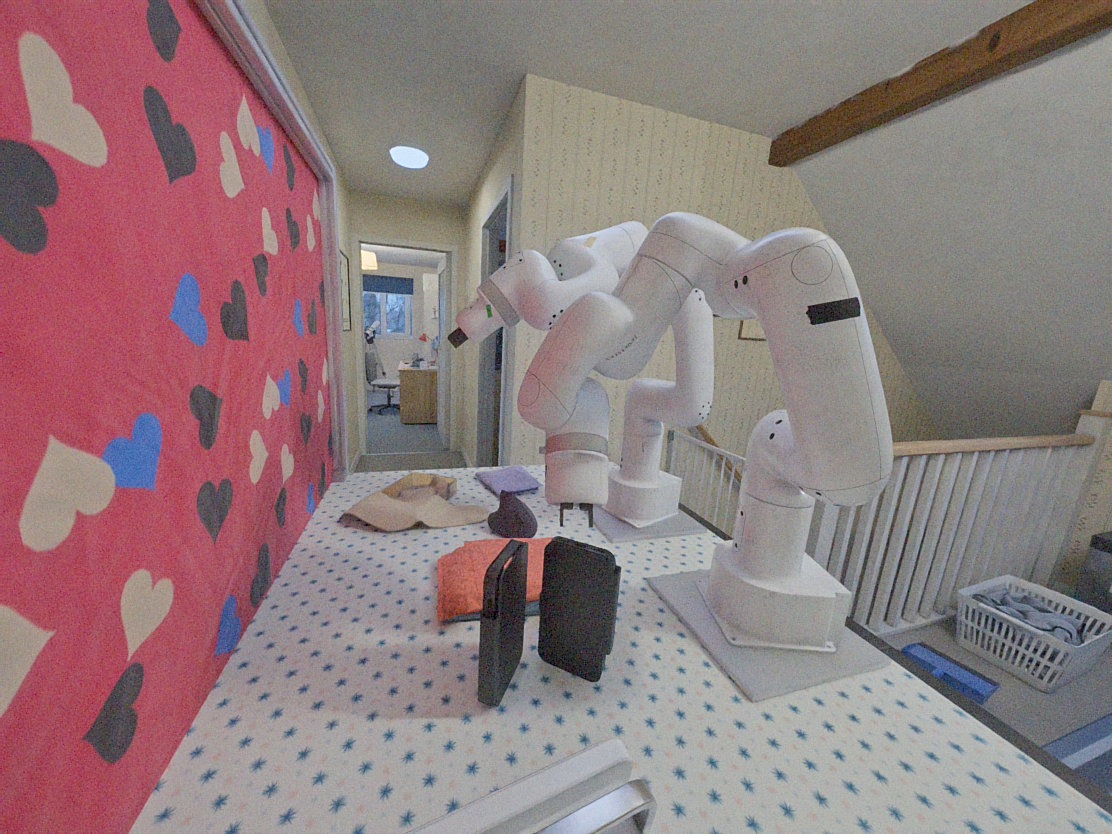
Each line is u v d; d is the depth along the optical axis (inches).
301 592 21.25
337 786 12.47
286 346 24.20
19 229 8.15
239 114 18.08
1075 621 65.20
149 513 11.98
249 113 19.14
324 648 17.70
